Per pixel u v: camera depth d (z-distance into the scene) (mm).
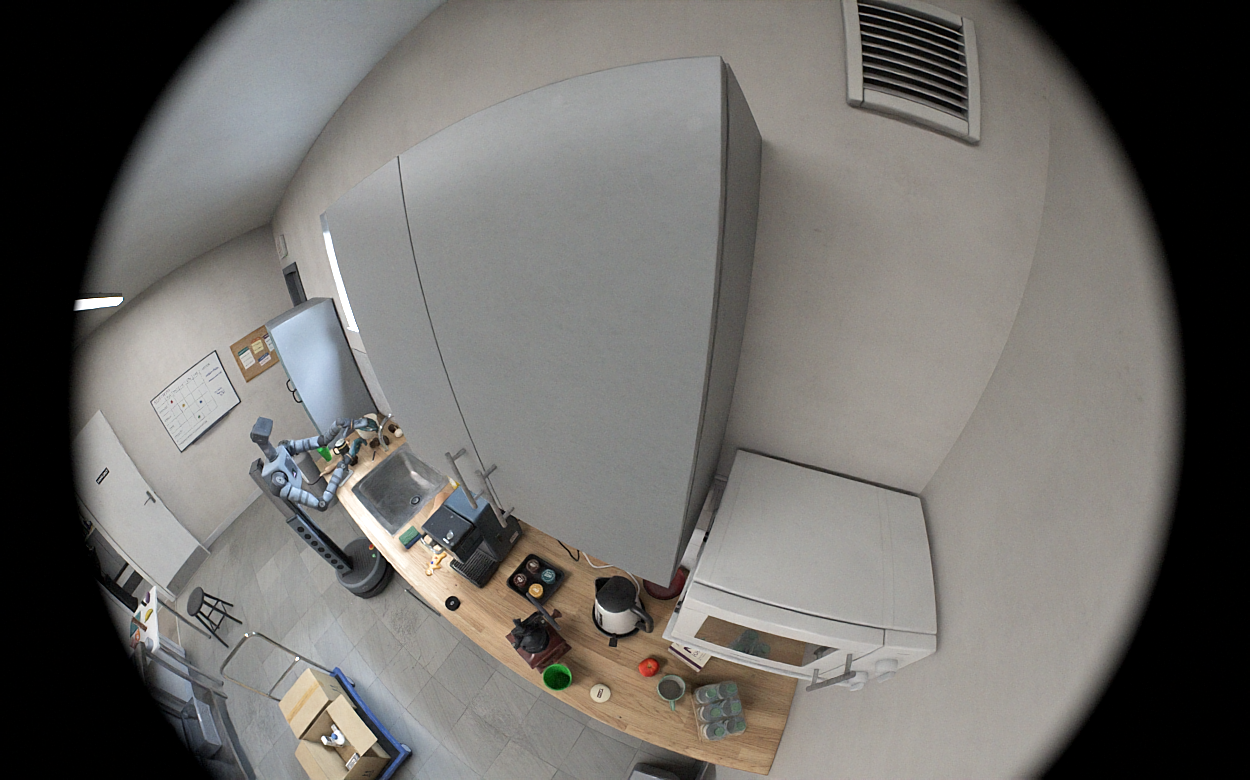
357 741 592
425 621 1547
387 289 430
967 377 367
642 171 195
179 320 987
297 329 1233
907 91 198
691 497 397
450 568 1057
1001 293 270
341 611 1439
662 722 643
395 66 452
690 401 289
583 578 1064
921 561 374
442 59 420
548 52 369
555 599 992
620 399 326
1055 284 163
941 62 134
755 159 313
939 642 265
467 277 330
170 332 906
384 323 495
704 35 279
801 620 350
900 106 208
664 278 237
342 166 769
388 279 414
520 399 405
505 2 302
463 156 241
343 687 920
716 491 788
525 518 635
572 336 309
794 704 619
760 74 292
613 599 802
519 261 287
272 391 2222
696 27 273
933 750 129
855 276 405
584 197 224
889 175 294
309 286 1612
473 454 581
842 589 374
